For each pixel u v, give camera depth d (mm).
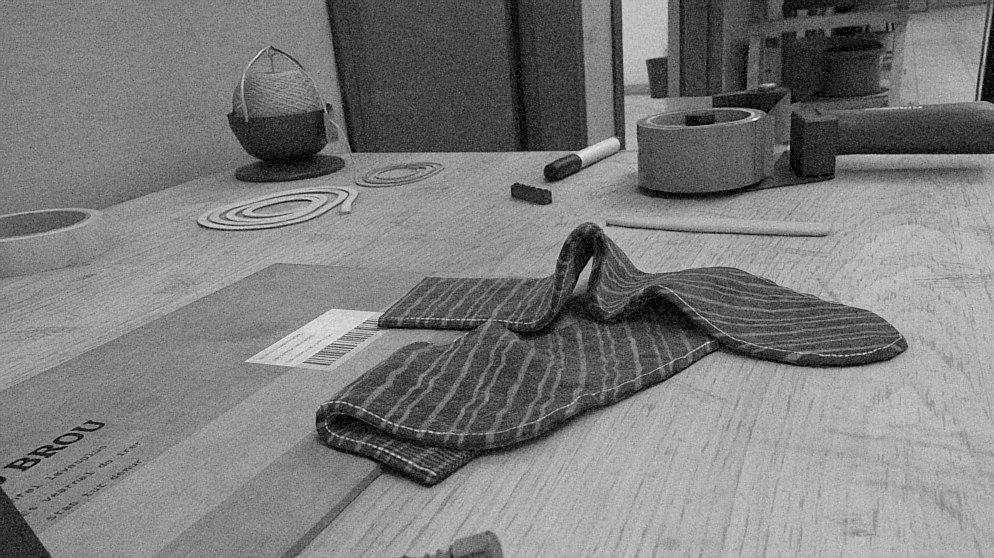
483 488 324
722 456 333
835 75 4601
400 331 467
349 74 1211
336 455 347
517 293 491
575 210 695
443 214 718
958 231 563
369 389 358
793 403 367
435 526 305
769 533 287
